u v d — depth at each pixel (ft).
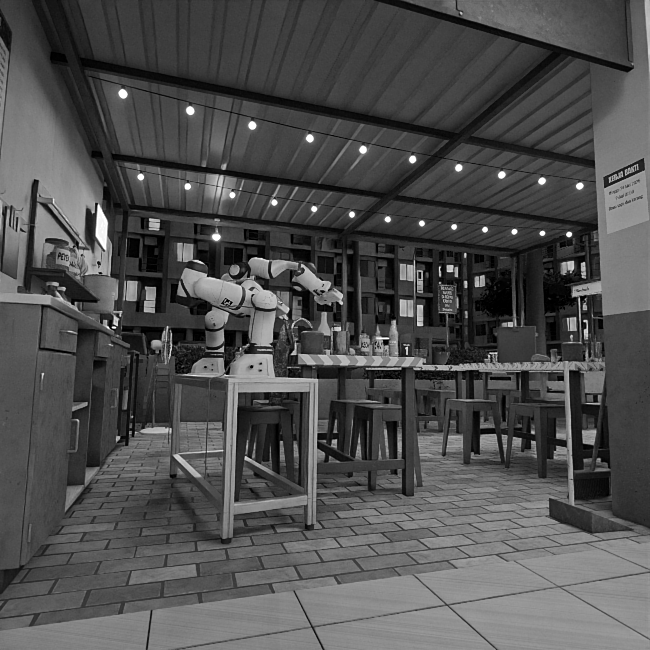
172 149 13.758
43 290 4.758
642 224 6.701
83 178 12.998
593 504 7.534
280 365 7.957
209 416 18.601
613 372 7.041
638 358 6.665
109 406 9.820
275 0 8.160
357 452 12.029
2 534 4.283
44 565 4.905
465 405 10.951
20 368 4.458
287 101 11.091
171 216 19.213
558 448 13.190
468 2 5.998
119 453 11.393
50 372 4.822
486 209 18.204
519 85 9.958
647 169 6.667
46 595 4.254
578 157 13.853
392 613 4.026
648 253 6.593
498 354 11.470
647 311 6.568
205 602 4.176
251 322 6.528
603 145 7.400
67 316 5.410
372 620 3.906
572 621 3.937
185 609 4.037
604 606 4.201
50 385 4.845
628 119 6.995
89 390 7.289
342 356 7.584
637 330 6.699
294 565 5.006
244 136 12.928
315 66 9.912
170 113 11.820
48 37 9.259
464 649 3.516
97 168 14.861
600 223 7.386
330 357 7.517
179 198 17.751
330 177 15.577
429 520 6.592
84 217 13.355
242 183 16.276
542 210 18.407
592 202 17.475
